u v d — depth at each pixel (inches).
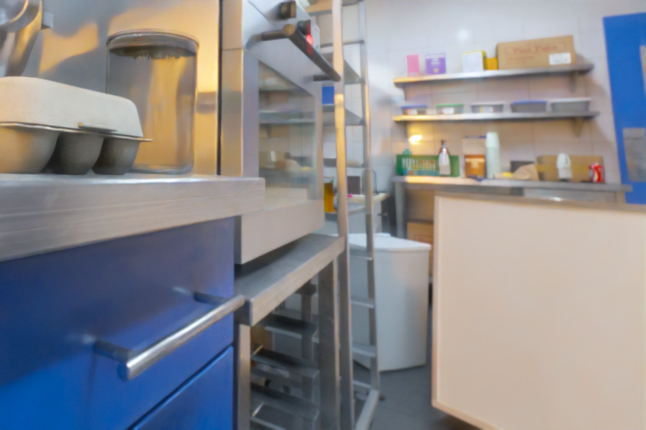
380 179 145.72
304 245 38.84
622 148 111.23
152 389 14.47
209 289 18.40
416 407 66.43
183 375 16.23
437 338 64.21
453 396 61.28
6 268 9.83
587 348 51.08
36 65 37.35
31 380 10.26
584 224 53.78
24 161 11.73
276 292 25.28
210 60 27.99
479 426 57.77
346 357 46.52
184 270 16.68
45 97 12.19
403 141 143.48
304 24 38.45
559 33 125.40
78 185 9.93
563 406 51.65
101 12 33.94
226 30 27.64
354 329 81.92
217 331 18.86
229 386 19.64
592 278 52.10
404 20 148.23
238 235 25.36
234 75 26.91
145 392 14.12
